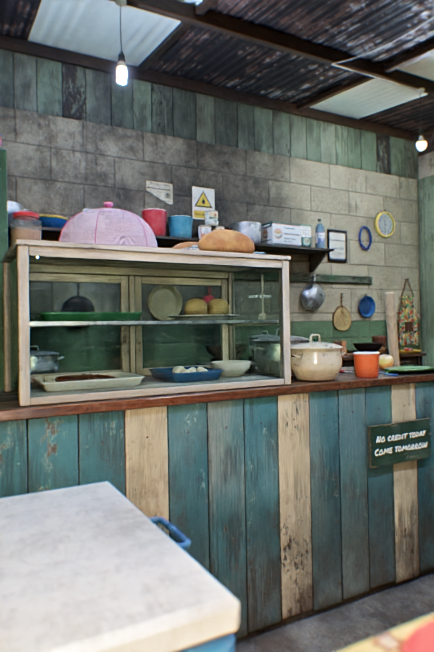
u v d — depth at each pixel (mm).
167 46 3492
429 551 2136
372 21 3167
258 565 1739
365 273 5016
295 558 1811
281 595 1782
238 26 3177
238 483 1708
